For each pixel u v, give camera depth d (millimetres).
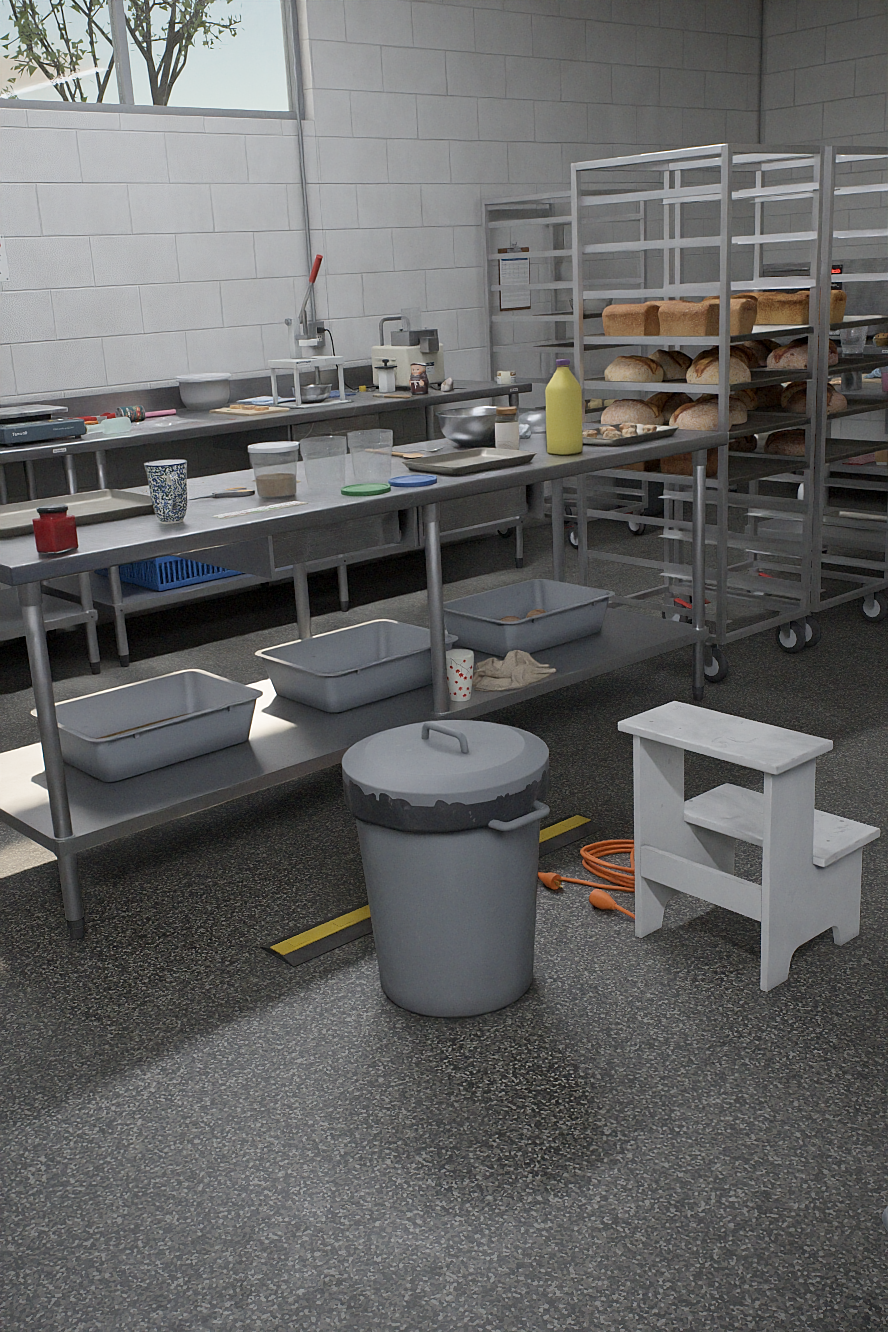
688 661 4975
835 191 5076
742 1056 2523
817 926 2820
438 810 2510
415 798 2513
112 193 5642
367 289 6594
